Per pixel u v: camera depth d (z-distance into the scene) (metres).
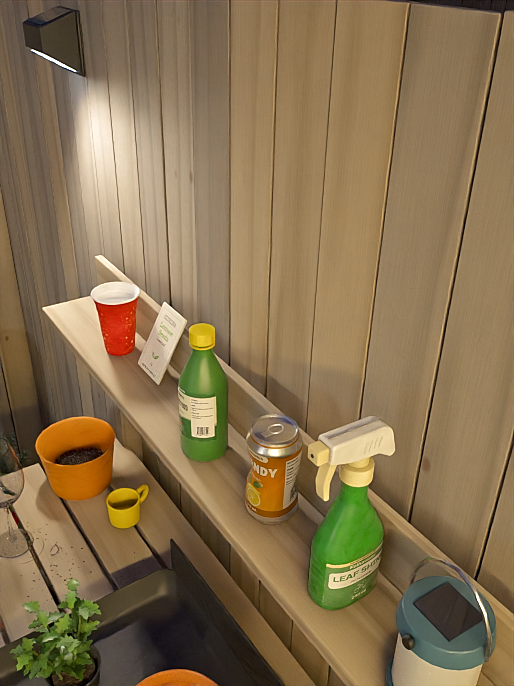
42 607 1.152
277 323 0.932
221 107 0.900
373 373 0.783
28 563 1.232
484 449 0.669
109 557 1.247
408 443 0.764
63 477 1.329
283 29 0.753
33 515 1.333
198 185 1.010
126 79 1.119
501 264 0.593
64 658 0.915
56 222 1.668
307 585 0.761
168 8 0.948
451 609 0.597
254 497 0.816
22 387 2.387
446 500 0.737
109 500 1.314
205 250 1.048
